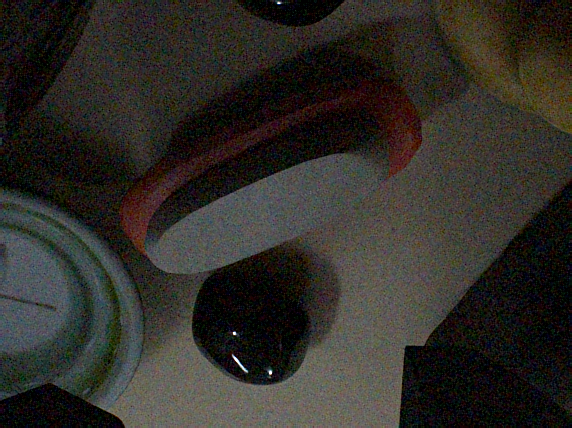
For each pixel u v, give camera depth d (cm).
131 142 43.0
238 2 39.2
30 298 45.1
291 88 41.7
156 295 45.8
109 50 41.5
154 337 46.7
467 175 43.1
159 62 41.7
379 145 38.3
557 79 35.0
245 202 38.9
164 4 40.7
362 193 38.6
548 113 35.9
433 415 23.7
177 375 47.4
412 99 41.9
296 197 38.8
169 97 42.2
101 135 43.0
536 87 35.5
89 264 44.0
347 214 44.0
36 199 41.5
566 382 39.8
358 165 38.2
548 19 34.6
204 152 40.2
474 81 41.0
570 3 34.4
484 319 42.1
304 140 39.0
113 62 41.7
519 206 43.5
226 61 41.5
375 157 38.2
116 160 43.4
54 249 44.0
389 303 45.6
